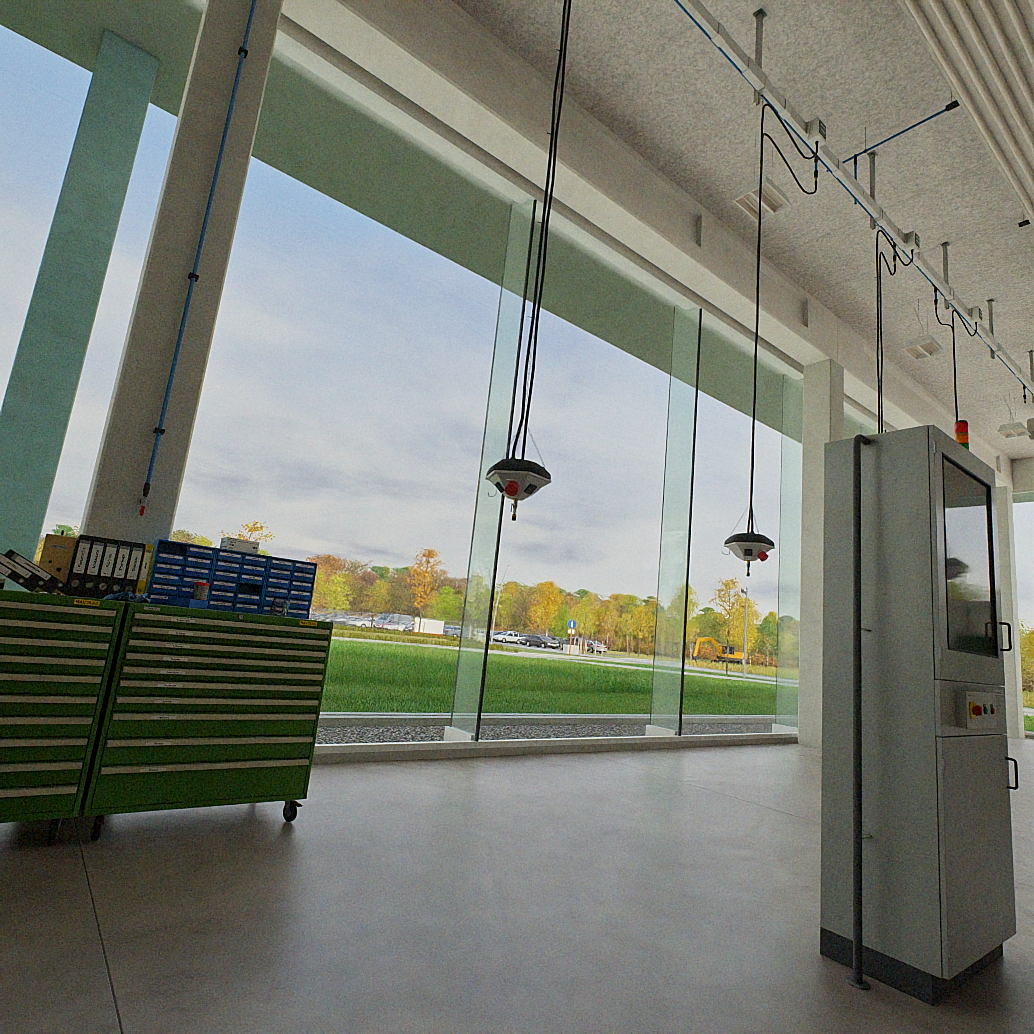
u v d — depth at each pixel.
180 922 2.241
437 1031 1.784
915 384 11.988
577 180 6.583
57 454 5.073
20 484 4.909
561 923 2.544
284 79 5.899
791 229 8.164
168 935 2.146
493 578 6.069
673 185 7.551
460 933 2.373
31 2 5.384
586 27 5.764
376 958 2.136
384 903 2.560
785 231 8.214
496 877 2.953
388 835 3.381
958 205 7.456
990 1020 2.145
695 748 7.621
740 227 8.226
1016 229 7.750
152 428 3.854
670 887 3.053
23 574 2.841
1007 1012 2.209
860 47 5.687
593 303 9.233
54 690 2.814
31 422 4.986
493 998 1.973
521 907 2.655
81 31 5.613
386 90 5.772
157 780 3.031
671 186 7.523
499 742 5.923
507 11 5.691
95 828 2.869
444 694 11.330
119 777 2.937
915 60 5.755
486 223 7.676
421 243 8.213
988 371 11.342
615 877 3.110
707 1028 1.931
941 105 6.179
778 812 4.806
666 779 5.607
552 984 2.088
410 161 6.778
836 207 7.692
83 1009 1.722
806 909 2.953
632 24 5.692
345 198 7.485
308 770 3.479
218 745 3.210
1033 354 10.607
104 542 3.303
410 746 5.346
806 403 9.984
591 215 7.100
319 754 4.860
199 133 4.179
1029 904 3.336
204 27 4.266
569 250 8.038
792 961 2.423
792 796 5.438
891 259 8.552
